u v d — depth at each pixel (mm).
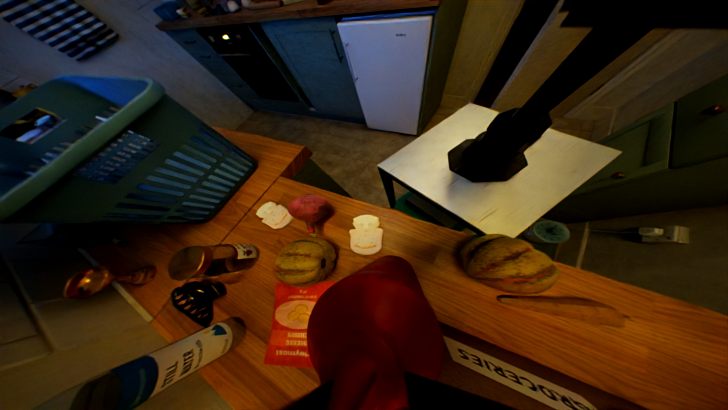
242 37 1106
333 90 1306
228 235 348
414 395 52
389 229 289
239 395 233
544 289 164
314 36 954
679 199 547
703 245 518
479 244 200
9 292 266
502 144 369
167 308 307
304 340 234
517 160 431
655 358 178
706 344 176
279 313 255
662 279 558
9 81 982
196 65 1560
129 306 314
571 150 424
